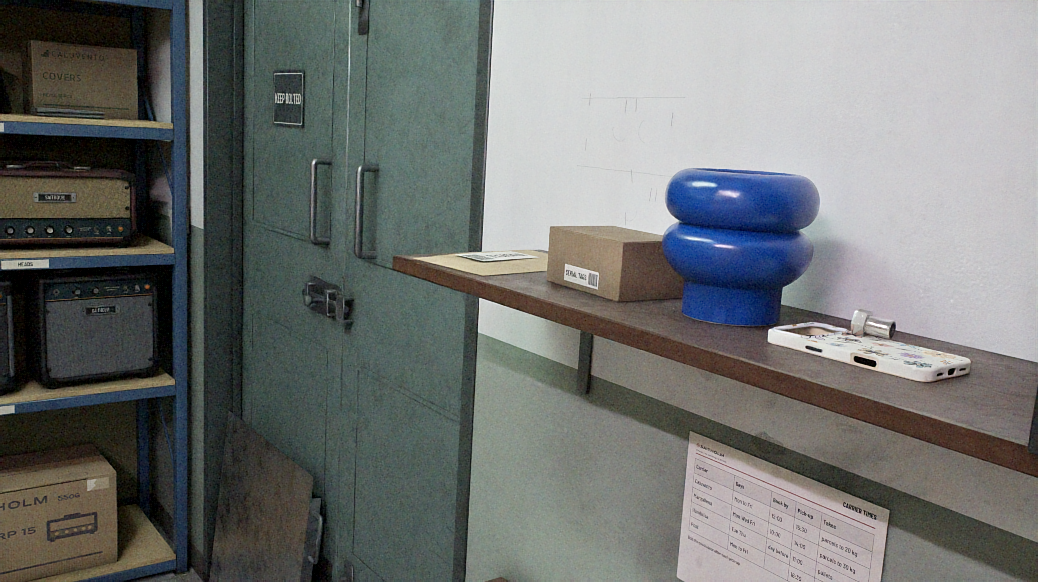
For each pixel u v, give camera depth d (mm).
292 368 2633
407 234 2066
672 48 1257
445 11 1890
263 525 2671
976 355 910
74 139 3163
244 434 2817
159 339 3331
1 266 2653
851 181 1049
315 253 2465
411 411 2097
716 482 1234
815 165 1086
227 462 2917
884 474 1037
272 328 2737
